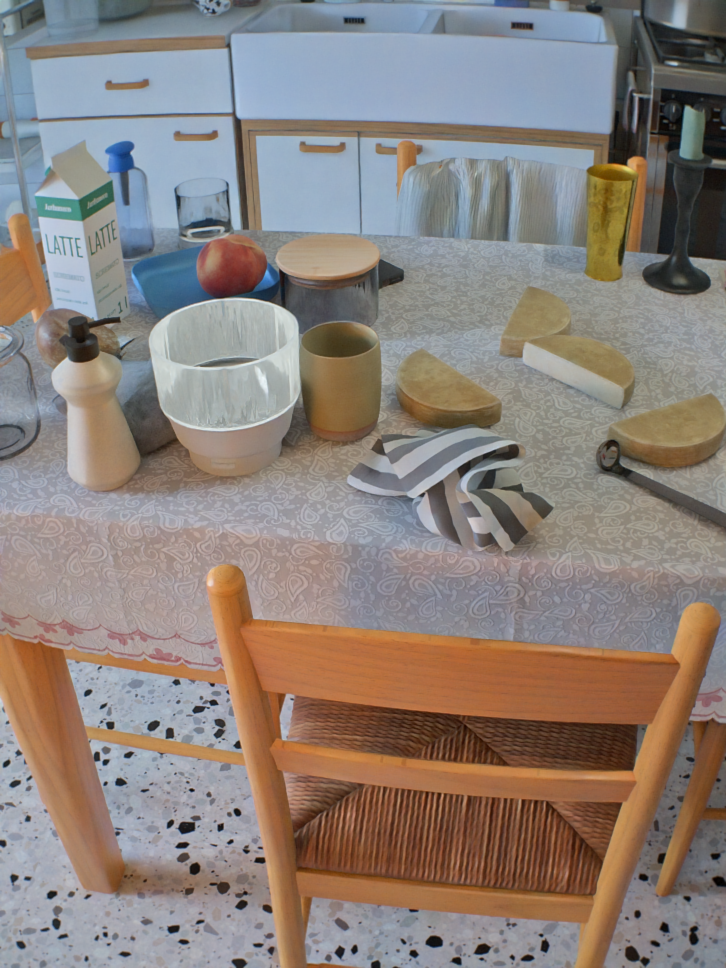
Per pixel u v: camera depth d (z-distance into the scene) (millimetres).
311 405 1075
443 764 920
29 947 1453
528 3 2514
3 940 1460
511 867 1060
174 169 2589
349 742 1187
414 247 1475
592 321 1291
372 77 2339
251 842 1610
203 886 1546
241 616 826
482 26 2566
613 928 1071
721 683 990
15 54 2879
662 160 2175
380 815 1107
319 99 2395
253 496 1027
